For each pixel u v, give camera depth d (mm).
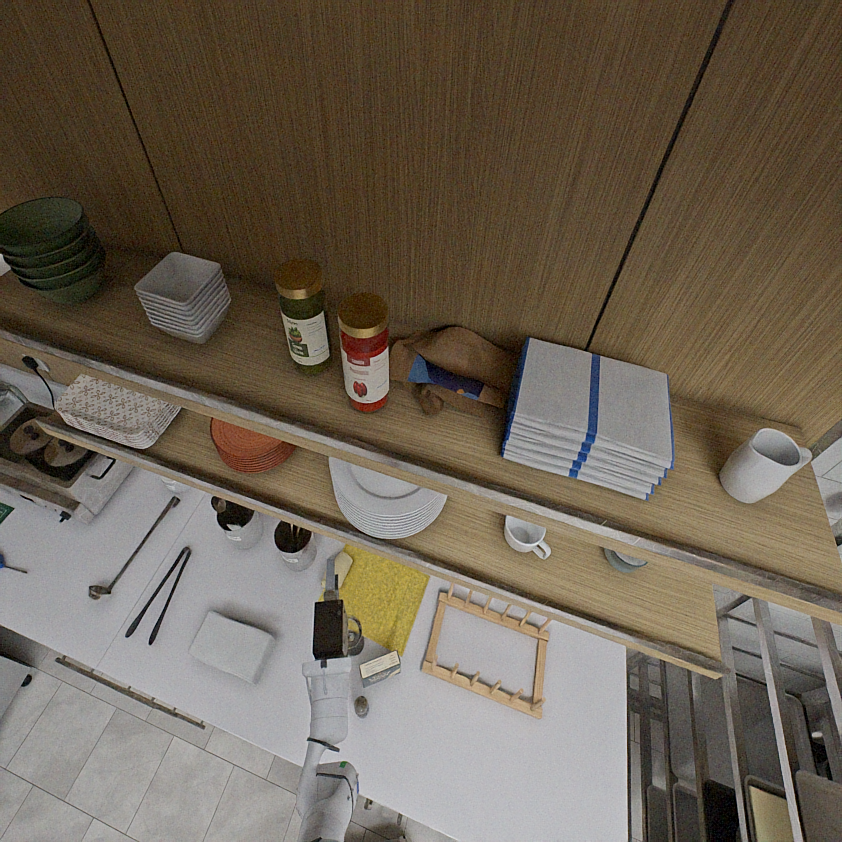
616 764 1125
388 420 763
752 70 498
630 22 503
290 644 1261
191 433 1119
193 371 813
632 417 655
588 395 675
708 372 771
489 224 716
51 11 708
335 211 789
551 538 988
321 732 774
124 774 1793
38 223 873
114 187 918
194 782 1786
